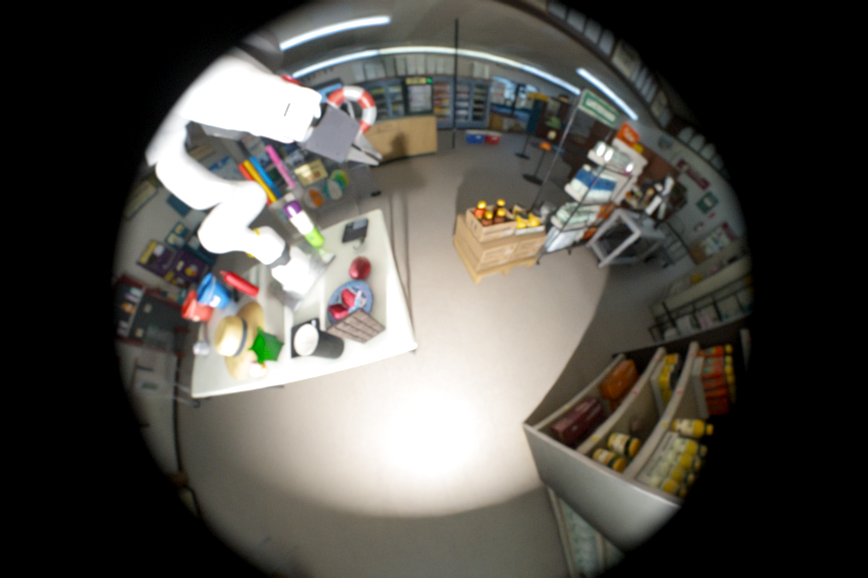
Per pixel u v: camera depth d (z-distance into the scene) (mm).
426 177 2237
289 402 929
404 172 2378
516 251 1134
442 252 1504
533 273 1381
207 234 170
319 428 862
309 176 1123
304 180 1130
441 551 404
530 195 2013
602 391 740
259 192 272
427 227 1666
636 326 1065
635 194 1020
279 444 751
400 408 957
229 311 494
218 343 310
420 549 416
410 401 978
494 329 1174
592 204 782
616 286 1294
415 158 2717
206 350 380
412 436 871
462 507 609
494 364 1064
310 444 795
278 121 84
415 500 646
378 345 431
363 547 388
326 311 480
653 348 579
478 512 577
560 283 1328
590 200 761
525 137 4441
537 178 2289
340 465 745
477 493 657
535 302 1254
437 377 1045
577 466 338
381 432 880
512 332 1157
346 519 519
